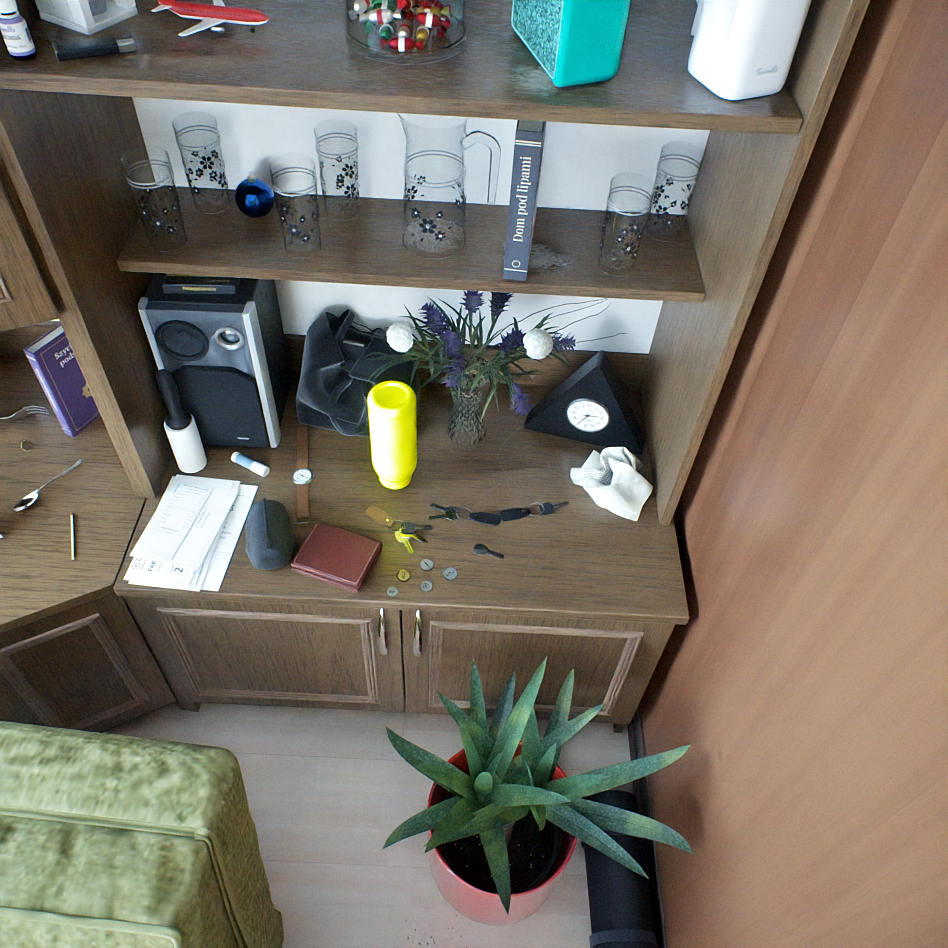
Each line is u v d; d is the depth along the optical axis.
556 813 1.241
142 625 1.355
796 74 0.878
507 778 1.239
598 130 1.202
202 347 1.272
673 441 1.307
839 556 0.814
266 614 1.308
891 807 0.697
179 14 0.919
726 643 1.136
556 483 1.419
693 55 0.886
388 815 1.538
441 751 1.621
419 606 1.256
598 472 1.392
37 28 0.911
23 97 0.911
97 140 1.090
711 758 1.176
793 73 0.887
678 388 1.294
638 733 1.615
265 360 1.317
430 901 1.446
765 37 0.821
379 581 1.274
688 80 0.896
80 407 1.426
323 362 1.395
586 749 1.635
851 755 0.770
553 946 1.409
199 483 1.377
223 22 0.915
